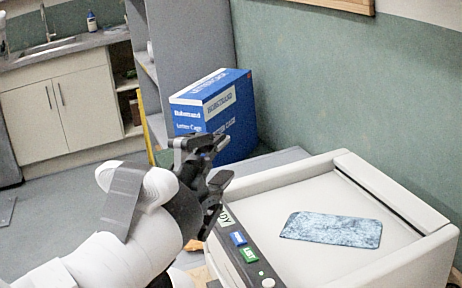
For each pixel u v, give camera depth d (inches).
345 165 32.60
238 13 64.28
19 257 85.21
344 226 27.21
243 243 25.56
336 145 46.31
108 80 116.24
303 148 54.58
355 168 31.98
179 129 55.55
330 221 27.94
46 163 120.66
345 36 39.28
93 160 125.61
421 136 32.32
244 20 62.72
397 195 27.87
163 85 67.89
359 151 42.08
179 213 16.52
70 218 98.65
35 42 124.73
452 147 28.93
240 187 32.03
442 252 23.18
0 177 112.66
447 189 30.37
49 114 113.56
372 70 36.66
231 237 26.23
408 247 22.83
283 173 32.95
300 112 52.90
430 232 23.80
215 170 52.08
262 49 59.20
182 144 18.05
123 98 141.14
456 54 26.16
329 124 46.70
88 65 112.74
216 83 57.20
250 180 32.36
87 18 123.82
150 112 98.62
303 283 23.34
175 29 65.25
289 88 54.19
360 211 28.82
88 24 124.63
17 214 102.35
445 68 27.69
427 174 32.54
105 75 115.43
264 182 32.58
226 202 32.06
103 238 14.43
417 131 32.68
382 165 38.70
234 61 70.51
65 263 13.49
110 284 13.28
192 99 52.38
